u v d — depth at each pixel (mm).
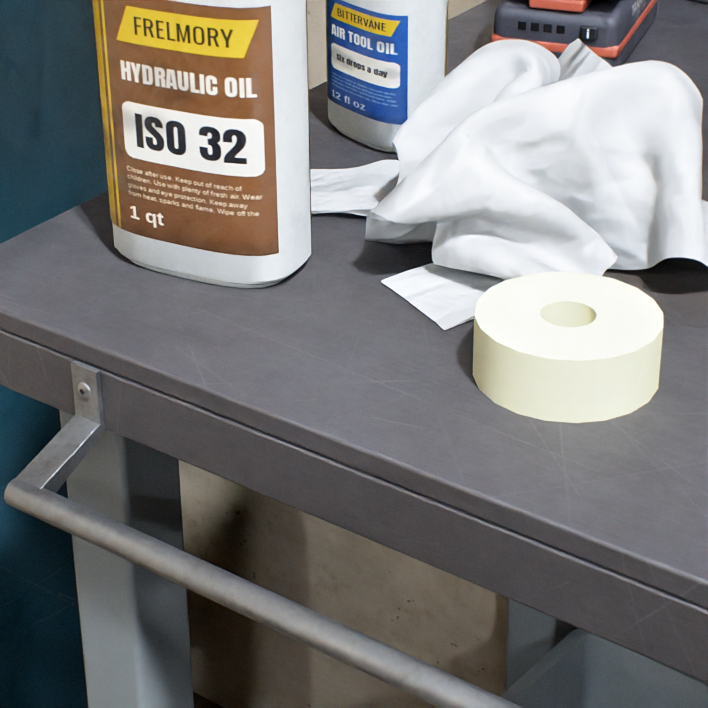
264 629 1820
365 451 718
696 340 790
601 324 744
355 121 992
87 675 1003
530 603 693
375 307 825
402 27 945
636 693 1383
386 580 1675
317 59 1473
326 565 1720
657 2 1155
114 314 826
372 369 775
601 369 721
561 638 1447
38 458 808
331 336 802
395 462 710
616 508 677
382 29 950
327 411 744
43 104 1187
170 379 776
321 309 825
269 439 751
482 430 728
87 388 809
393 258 870
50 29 1175
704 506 677
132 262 874
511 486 692
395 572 1662
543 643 1443
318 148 995
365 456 719
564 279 781
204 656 1903
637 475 696
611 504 679
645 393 741
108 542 764
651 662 1360
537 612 1434
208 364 782
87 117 1235
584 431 726
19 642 1338
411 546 723
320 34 1460
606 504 679
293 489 754
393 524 724
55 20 1177
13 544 1299
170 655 991
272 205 821
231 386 765
